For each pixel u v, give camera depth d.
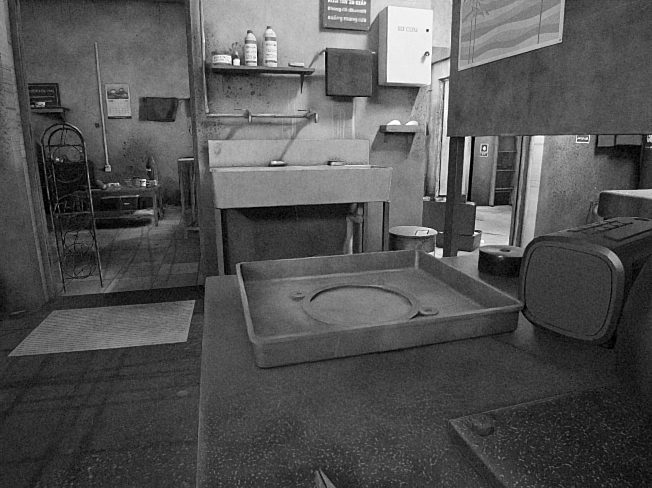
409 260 0.596
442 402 0.290
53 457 1.199
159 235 4.298
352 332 0.343
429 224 3.698
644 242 0.363
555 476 0.205
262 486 0.217
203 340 0.387
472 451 0.228
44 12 5.338
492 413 0.258
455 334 0.377
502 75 0.813
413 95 2.647
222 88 2.339
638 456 0.215
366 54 2.381
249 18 2.289
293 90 2.445
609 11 0.571
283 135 2.491
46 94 5.561
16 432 1.300
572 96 0.653
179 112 6.105
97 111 5.806
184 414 1.425
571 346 0.367
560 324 0.369
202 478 0.222
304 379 0.321
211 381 0.318
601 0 0.581
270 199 2.140
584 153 3.115
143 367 1.730
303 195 2.180
